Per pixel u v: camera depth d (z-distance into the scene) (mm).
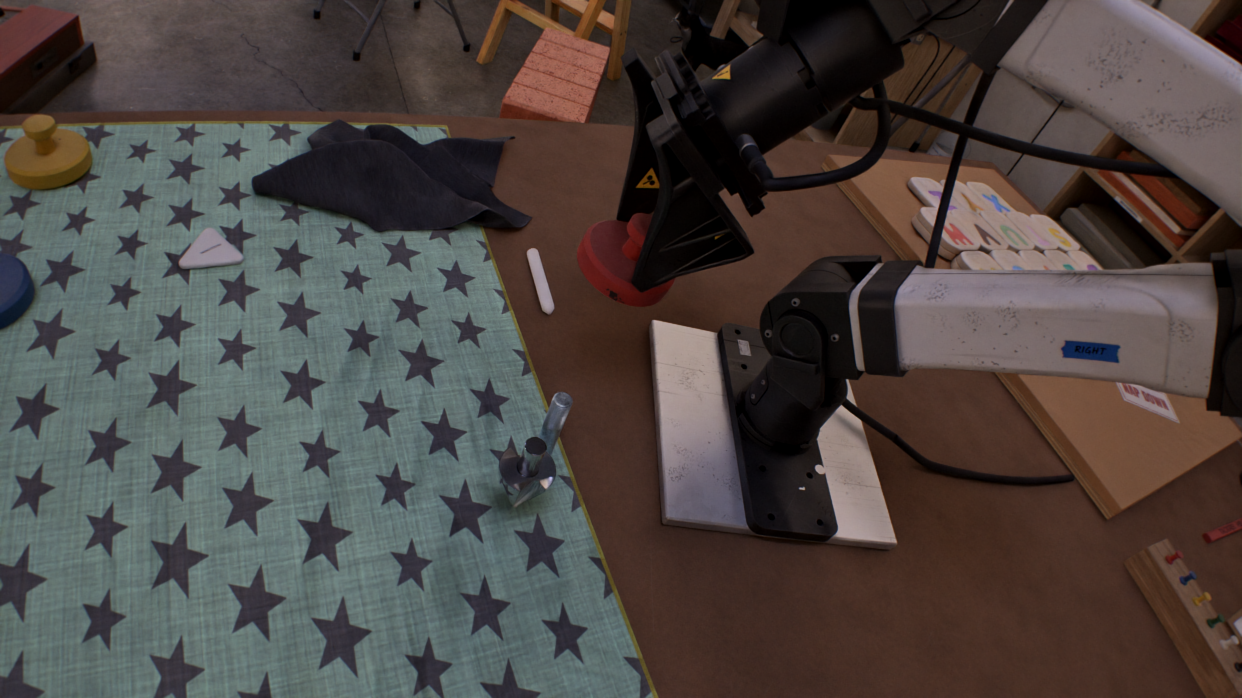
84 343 409
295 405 432
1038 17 274
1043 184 2583
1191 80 252
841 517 494
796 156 898
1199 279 302
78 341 409
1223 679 476
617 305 591
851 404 557
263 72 2214
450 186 618
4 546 315
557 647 381
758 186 386
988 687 443
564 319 560
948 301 374
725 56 2968
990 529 546
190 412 404
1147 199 1944
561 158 720
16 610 298
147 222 492
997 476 581
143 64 2059
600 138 773
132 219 490
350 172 564
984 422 640
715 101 367
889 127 367
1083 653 486
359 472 415
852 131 2785
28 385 377
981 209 908
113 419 384
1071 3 265
